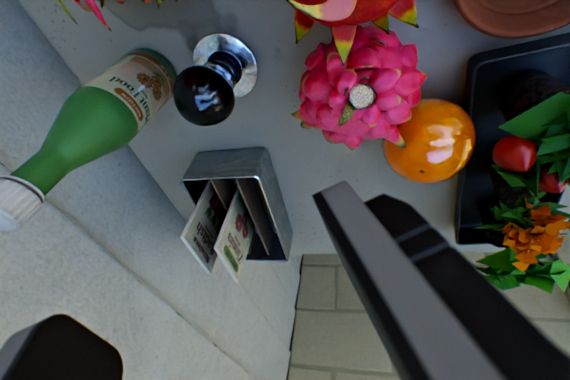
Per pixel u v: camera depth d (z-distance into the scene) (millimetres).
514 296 1036
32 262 293
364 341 1043
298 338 1103
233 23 265
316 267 1303
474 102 281
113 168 395
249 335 761
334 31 171
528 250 248
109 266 375
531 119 198
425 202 390
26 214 174
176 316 490
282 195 419
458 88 278
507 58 227
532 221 243
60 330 54
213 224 379
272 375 898
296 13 183
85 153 212
